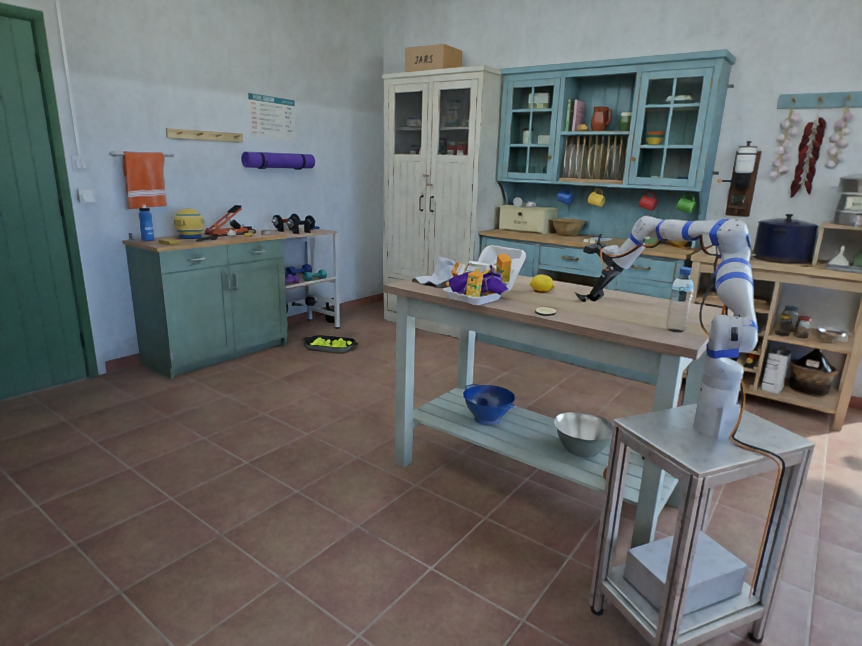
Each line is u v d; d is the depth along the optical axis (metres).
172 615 1.659
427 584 1.814
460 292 2.096
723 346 1.400
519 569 1.894
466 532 2.076
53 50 2.926
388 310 4.778
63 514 2.105
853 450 2.793
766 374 3.217
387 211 4.547
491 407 2.355
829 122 3.089
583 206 4.031
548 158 3.812
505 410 2.393
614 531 1.625
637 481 2.035
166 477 2.368
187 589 1.760
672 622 1.411
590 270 3.647
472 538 2.044
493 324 2.046
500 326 2.029
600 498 2.317
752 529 2.147
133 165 3.295
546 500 2.291
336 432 2.807
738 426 1.448
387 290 2.290
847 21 2.955
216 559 1.895
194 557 1.901
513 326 1.995
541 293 2.230
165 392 3.214
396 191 4.452
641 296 2.233
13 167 2.886
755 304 3.230
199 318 3.468
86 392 3.180
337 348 3.934
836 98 3.034
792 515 1.508
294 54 4.132
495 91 3.924
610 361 1.796
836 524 2.194
